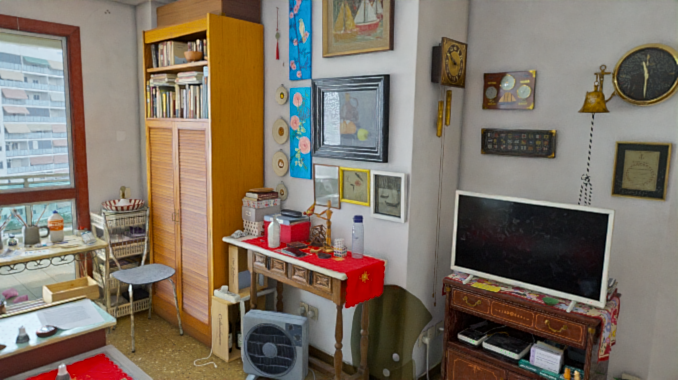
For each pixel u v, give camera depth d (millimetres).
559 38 2360
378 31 2459
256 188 3100
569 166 2381
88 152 3487
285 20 2965
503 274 2241
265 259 2768
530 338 2466
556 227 2054
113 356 1832
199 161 3019
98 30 3445
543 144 2447
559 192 2425
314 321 3027
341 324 2418
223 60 2896
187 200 3157
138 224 3838
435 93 2503
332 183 2789
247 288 3122
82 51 3380
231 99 2971
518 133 2527
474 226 2324
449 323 2406
